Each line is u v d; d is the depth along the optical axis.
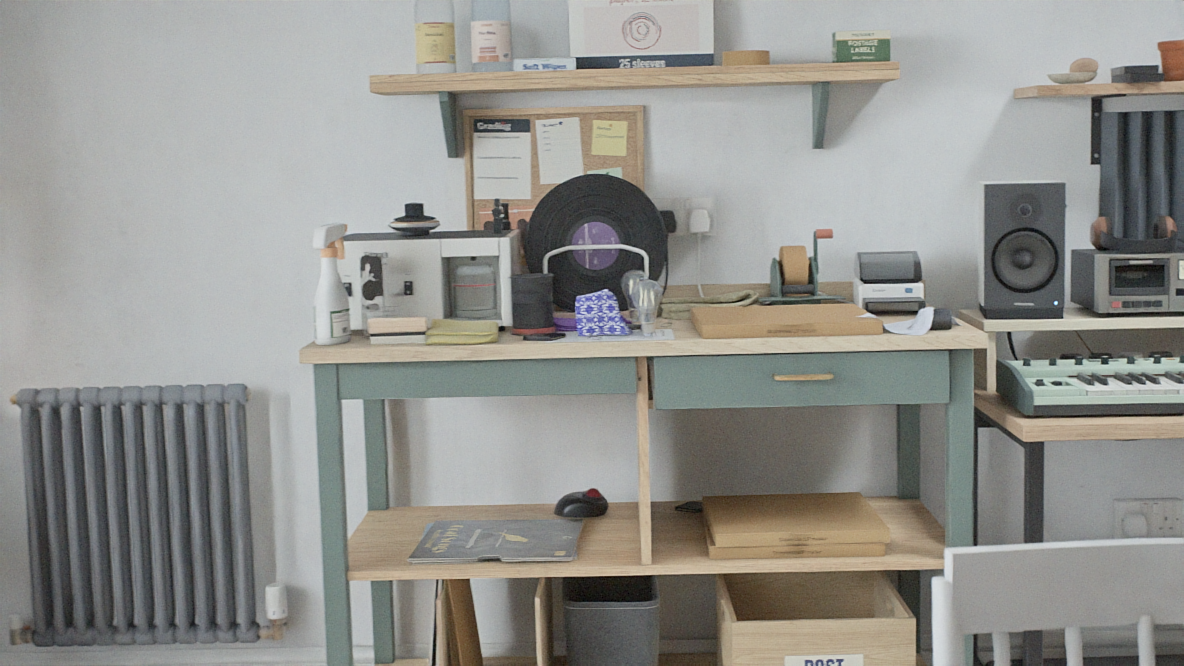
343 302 2.971
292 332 3.546
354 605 3.617
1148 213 3.473
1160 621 1.464
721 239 3.508
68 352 3.559
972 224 3.497
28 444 3.473
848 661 3.055
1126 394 2.897
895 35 3.452
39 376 3.566
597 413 3.558
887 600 3.293
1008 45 3.451
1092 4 3.438
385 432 3.507
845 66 3.274
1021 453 3.554
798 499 3.279
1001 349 3.528
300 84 3.482
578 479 3.576
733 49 3.460
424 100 3.483
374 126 3.491
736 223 3.504
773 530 3.020
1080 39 3.447
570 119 3.472
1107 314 3.235
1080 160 3.477
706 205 3.466
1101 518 3.569
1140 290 3.193
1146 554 1.456
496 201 3.217
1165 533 3.536
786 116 3.475
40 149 3.507
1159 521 3.533
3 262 3.537
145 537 3.548
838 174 3.488
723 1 3.449
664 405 2.914
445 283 3.149
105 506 3.545
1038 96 3.322
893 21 3.448
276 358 3.554
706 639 3.609
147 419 3.461
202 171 3.508
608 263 3.324
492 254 3.079
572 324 3.127
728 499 3.295
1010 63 3.455
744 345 2.891
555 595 3.607
